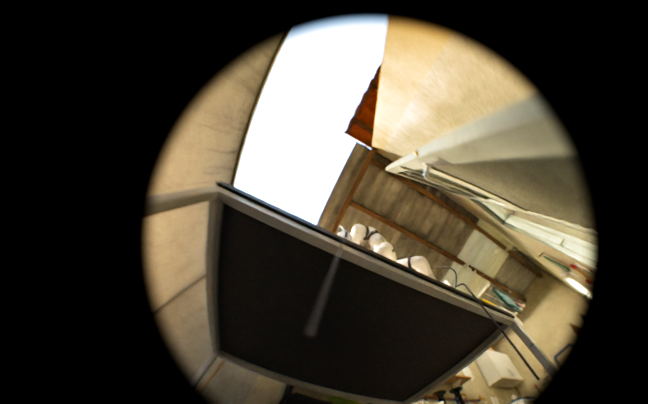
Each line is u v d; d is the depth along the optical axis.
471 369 2.333
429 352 0.767
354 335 0.700
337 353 0.757
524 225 1.475
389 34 0.303
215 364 0.998
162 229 0.874
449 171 0.599
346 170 2.194
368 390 0.932
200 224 1.236
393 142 1.291
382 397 0.983
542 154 0.174
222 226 0.498
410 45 0.312
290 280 0.582
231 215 0.484
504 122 0.161
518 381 2.165
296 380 0.876
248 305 0.636
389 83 0.524
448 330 0.702
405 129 0.894
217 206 0.443
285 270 0.566
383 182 2.272
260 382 1.079
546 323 2.383
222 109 0.912
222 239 0.517
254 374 1.104
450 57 0.292
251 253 0.539
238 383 0.987
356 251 0.527
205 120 0.838
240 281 0.587
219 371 0.977
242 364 0.795
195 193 0.347
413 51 0.327
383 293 0.607
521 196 0.507
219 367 0.950
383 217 2.285
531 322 2.647
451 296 0.578
